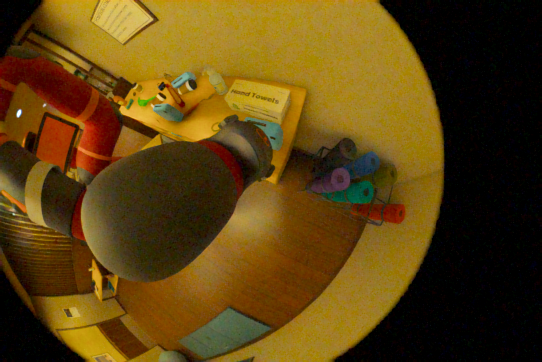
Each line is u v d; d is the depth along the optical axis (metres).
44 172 0.093
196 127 0.642
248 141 0.117
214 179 0.087
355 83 0.243
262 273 0.963
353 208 0.681
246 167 0.125
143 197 0.058
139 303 1.477
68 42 0.483
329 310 0.330
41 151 0.228
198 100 0.684
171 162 0.078
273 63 0.417
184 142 0.106
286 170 1.119
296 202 1.015
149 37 0.488
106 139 0.362
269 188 1.154
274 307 0.770
